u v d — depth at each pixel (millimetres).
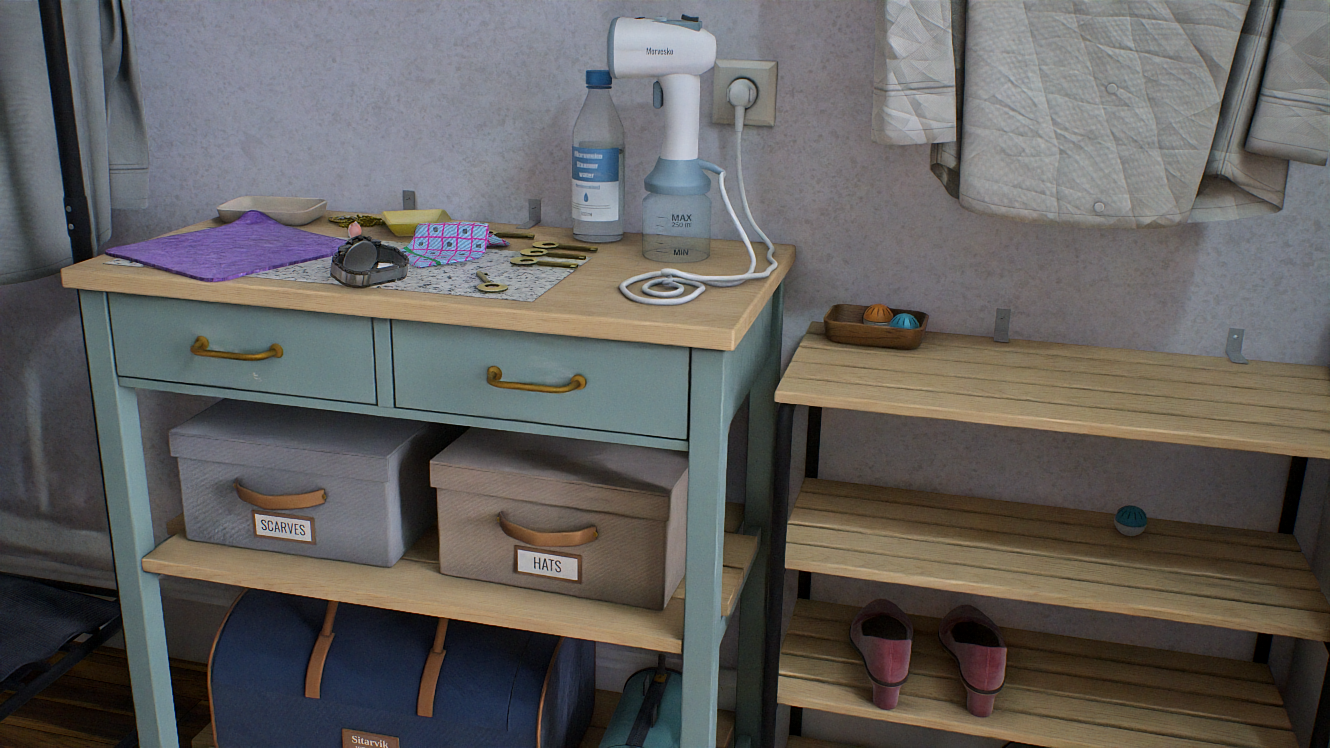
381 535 1559
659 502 1433
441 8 1698
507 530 1480
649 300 1356
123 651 2173
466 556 1538
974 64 1327
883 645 1486
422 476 1639
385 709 1646
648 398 1338
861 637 1599
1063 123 1329
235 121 1829
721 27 1611
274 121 1813
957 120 1370
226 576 1560
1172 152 1305
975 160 1360
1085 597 1409
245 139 1834
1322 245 1508
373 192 1808
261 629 1711
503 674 1626
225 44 1796
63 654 2161
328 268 1481
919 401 1377
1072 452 1663
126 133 1787
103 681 2085
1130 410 1368
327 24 1747
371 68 1750
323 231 1675
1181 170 1308
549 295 1387
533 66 1690
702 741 1450
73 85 1694
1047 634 1693
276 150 1827
